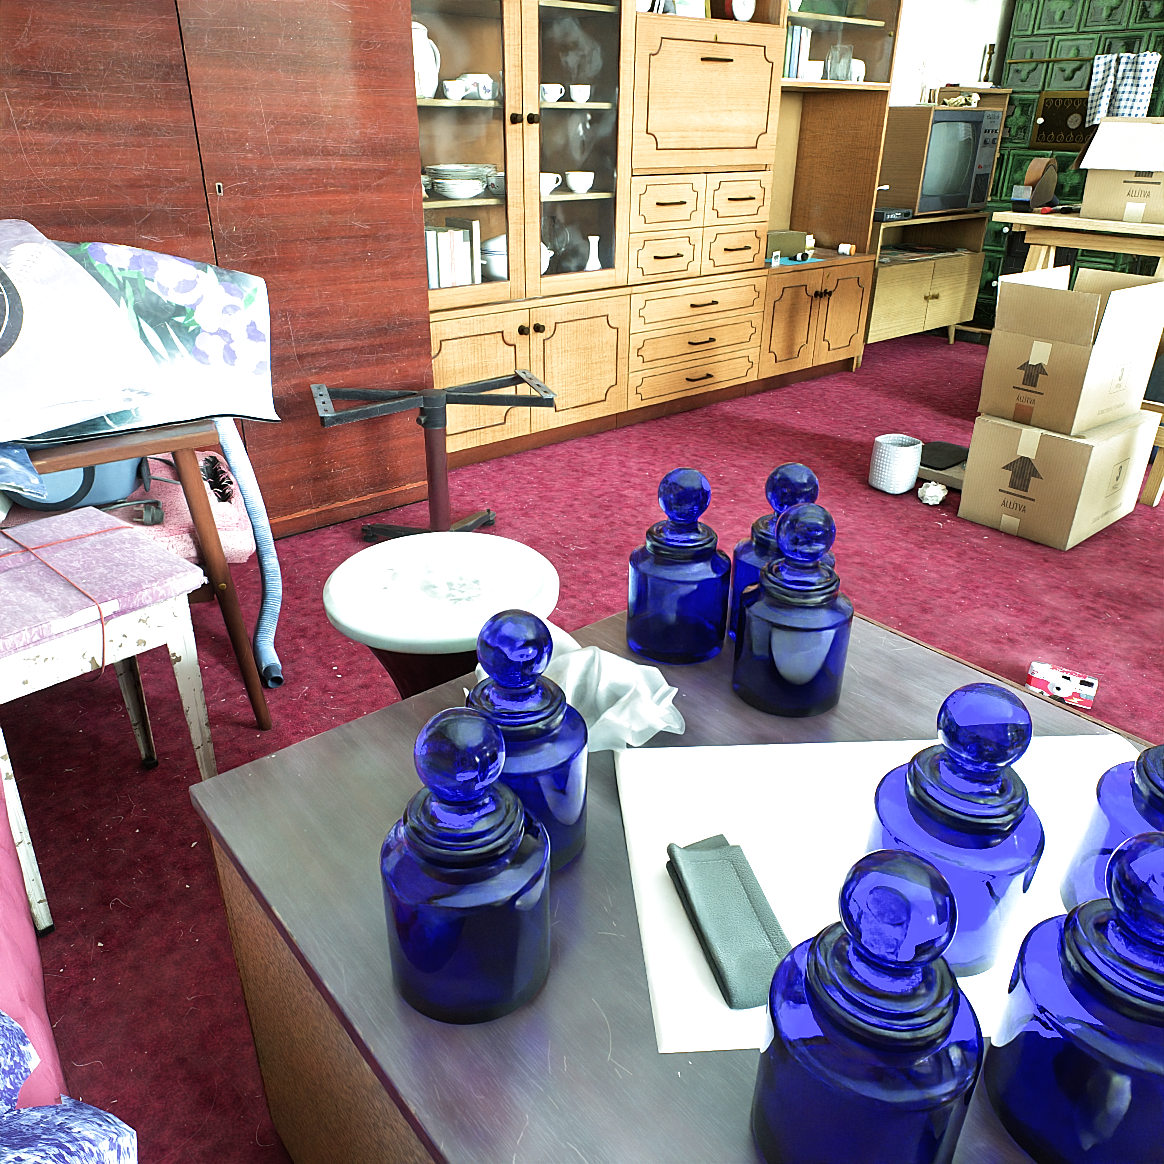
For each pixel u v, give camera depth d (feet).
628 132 9.413
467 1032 1.940
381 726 2.908
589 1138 1.742
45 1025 2.363
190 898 4.328
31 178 5.934
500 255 9.668
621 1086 1.836
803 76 11.521
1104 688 6.008
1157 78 13.675
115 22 5.930
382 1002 2.004
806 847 2.437
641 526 8.314
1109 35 13.976
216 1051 3.624
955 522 8.466
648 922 2.208
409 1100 1.805
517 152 8.677
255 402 5.136
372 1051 1.900
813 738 2.873
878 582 7.353
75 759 5.248
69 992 3.860
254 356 5.252
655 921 2.211
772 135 10.737
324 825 2.501
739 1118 1.779
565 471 9.582
